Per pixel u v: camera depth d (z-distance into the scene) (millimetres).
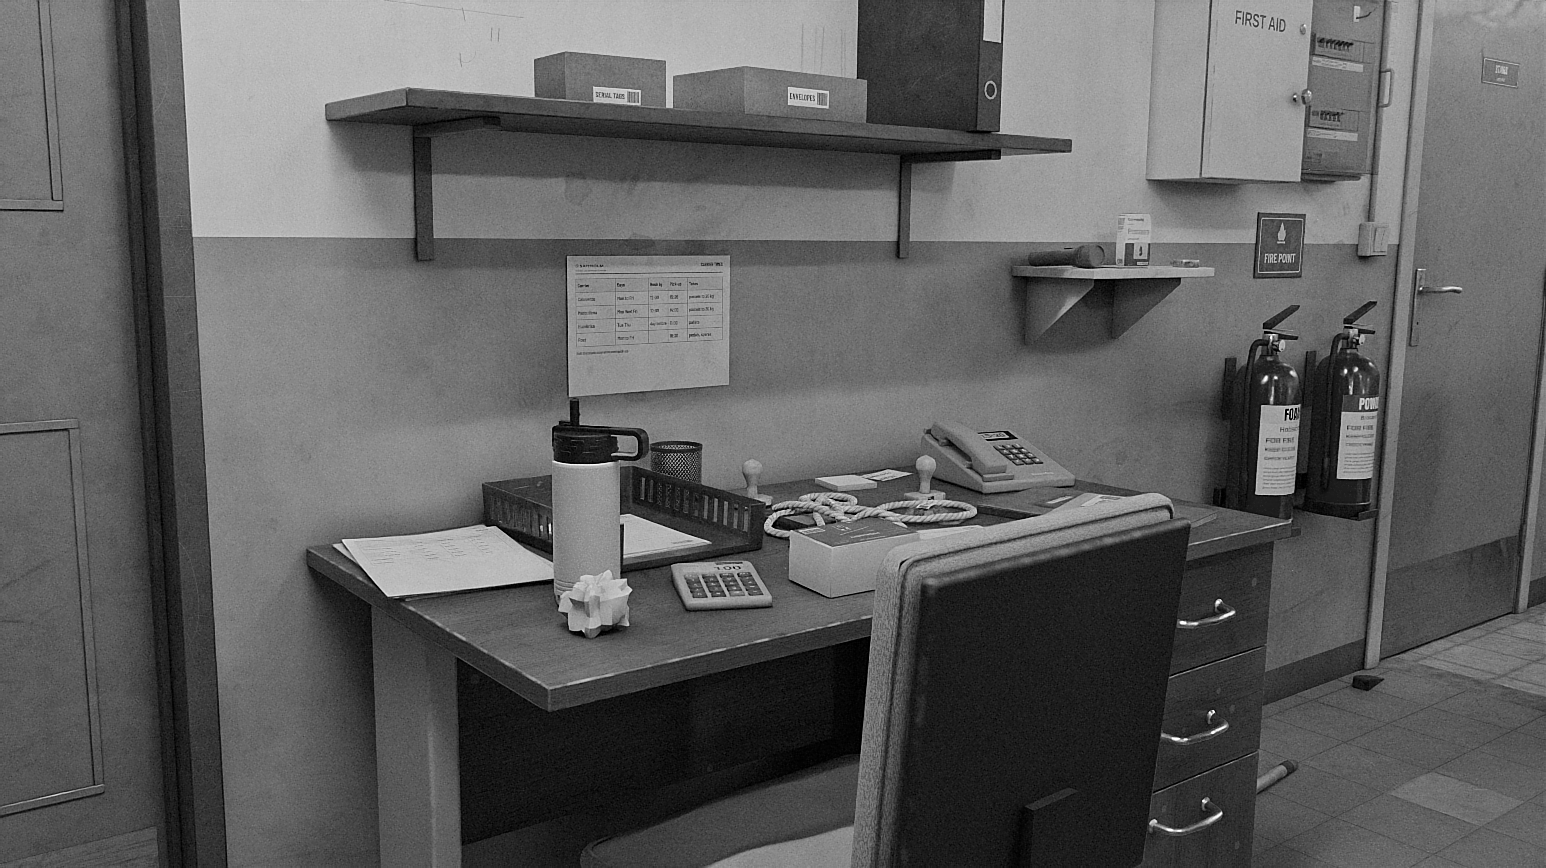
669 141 2035
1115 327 2747
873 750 1160
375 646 1700
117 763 1754
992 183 2480
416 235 1802
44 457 1654
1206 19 2610
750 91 1849
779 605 1513
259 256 1684
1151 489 2908
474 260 1864
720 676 2023
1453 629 3913
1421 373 3593
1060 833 1296
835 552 1534
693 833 1537
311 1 1683
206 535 1685
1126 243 2623
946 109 2078
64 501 1674
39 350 1635
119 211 1670
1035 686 1239
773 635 1401
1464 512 3858
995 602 1170
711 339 2129
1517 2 3656
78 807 1731
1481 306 3757
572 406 1483
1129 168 2720
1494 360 3851
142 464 1725
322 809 1831
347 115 1648
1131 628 1329
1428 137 3453
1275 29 2716
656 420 2087
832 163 2238
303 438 1748
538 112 1602
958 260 2452
